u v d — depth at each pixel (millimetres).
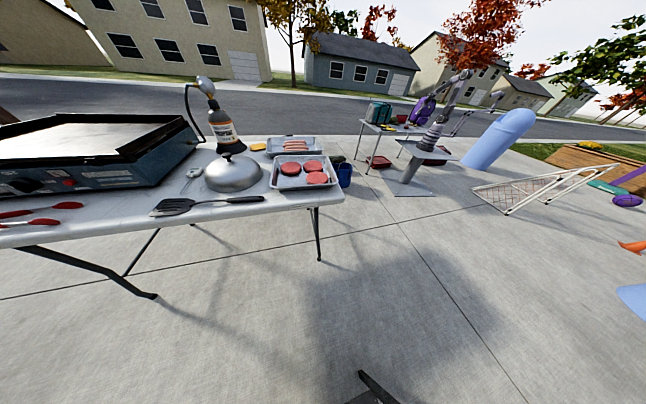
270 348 674
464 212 1604
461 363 692
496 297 944
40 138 403
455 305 888
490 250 1237
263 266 962
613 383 674
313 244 1127
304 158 672
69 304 703
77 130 466
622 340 812
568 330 831
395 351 707
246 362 632
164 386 556
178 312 734
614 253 1343
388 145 3045
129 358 599
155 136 470
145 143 434
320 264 1013
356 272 994
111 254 907
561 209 1855
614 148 6201
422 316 830
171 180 502
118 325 670
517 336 791
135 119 570
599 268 1193
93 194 417
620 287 1052
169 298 774
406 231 1315
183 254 961
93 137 438
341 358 673
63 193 408
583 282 1080
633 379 689
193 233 1087
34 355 570
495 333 794
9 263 802
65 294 731
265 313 774
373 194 1690
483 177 2354
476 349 736
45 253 426
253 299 816
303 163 678
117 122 552
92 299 730
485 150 2358
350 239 1195
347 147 2717
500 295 956
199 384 571
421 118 1880
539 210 1784
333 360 665
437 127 1384
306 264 1003
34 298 703
